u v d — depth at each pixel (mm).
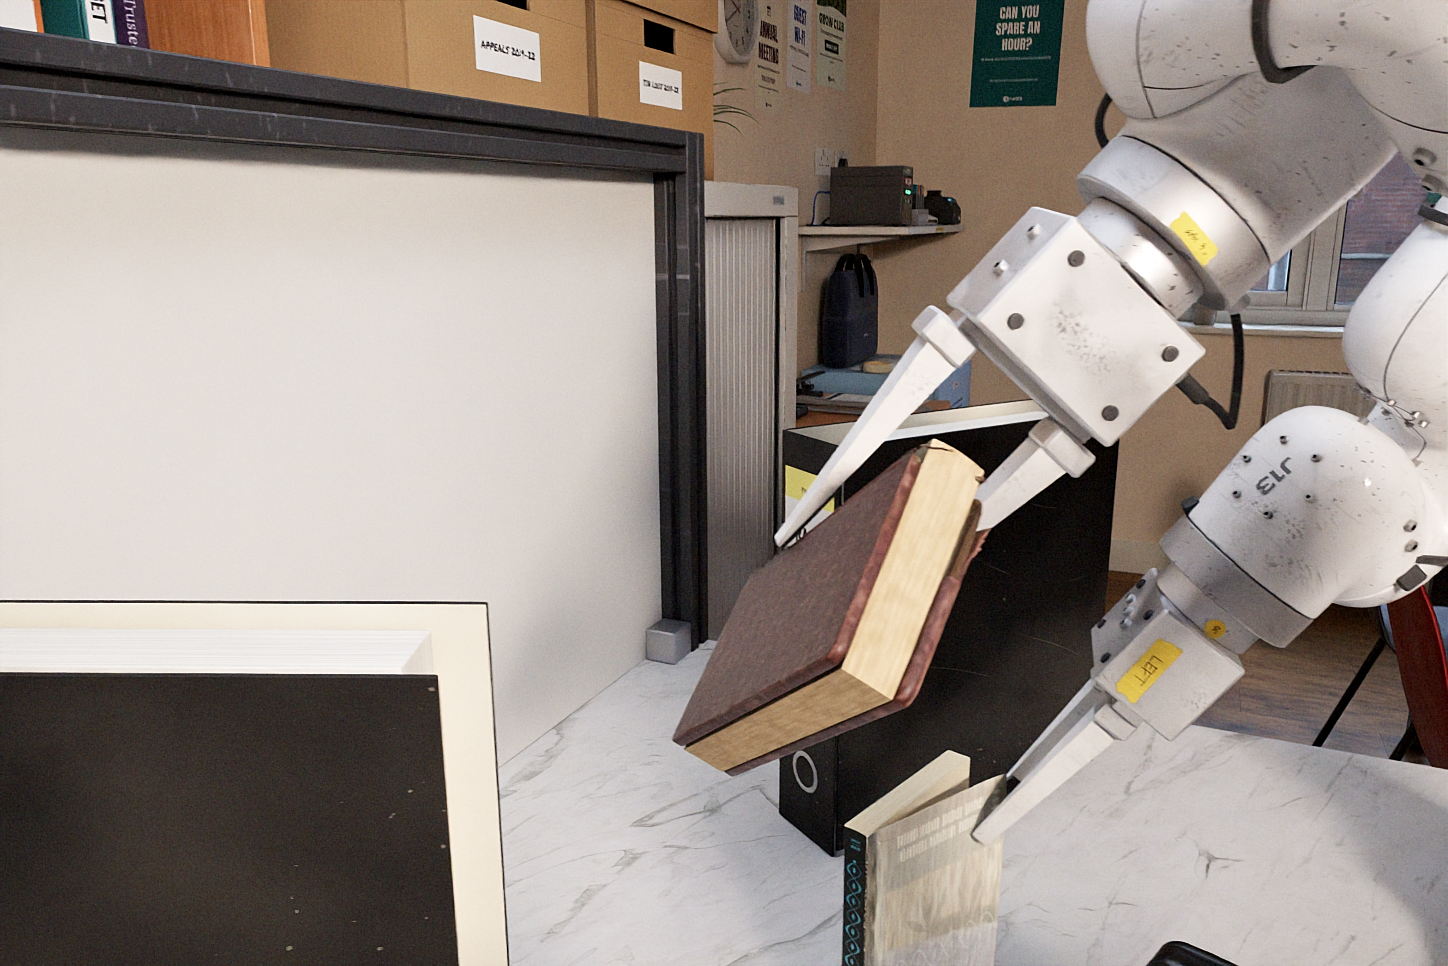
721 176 2733
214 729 377
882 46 3883
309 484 716
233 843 388
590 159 914
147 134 572
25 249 533
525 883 783
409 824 384
